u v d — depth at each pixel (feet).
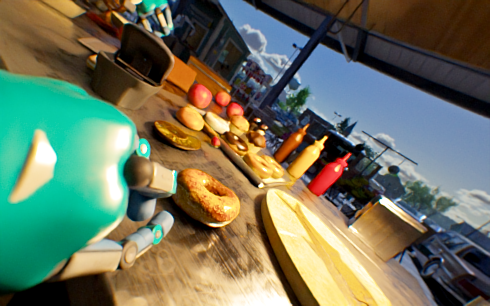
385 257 2.244
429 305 2.000
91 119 0.275
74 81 1.176
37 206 0.231
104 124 0.287
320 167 12.751
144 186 0.349
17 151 0.219
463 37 4.307
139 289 0.537
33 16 1.584
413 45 5.150
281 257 0.979
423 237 11.928
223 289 0.683
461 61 4.754
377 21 5.257
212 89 7.561
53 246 0.252
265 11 31.695
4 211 0.215
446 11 4.093
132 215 0.491
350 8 5.491
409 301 1.746
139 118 1.287
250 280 0.787
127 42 1.317
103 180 0.278
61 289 1.061
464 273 15.195
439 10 4.151
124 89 1.219
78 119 0.263
